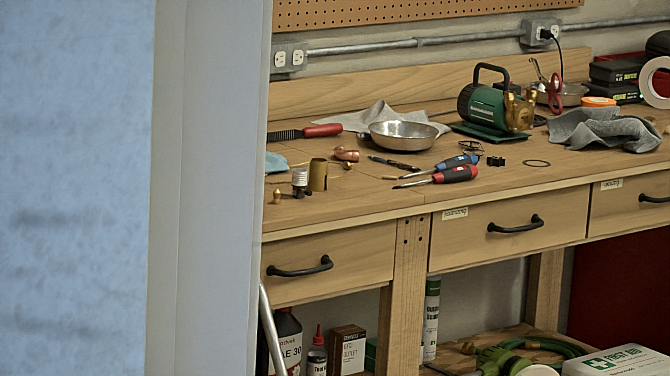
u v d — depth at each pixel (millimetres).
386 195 3259
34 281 560
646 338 4453
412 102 4064
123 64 562
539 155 3637
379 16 3929
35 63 541
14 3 531
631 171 3666
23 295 559
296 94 3828
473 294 4401
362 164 3478
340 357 4027
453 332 4387
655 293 4411
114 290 582
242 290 674
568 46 4405
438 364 4203
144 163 577
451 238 3426
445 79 4116
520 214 3541
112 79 561
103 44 555
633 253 4451
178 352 661
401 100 4040
